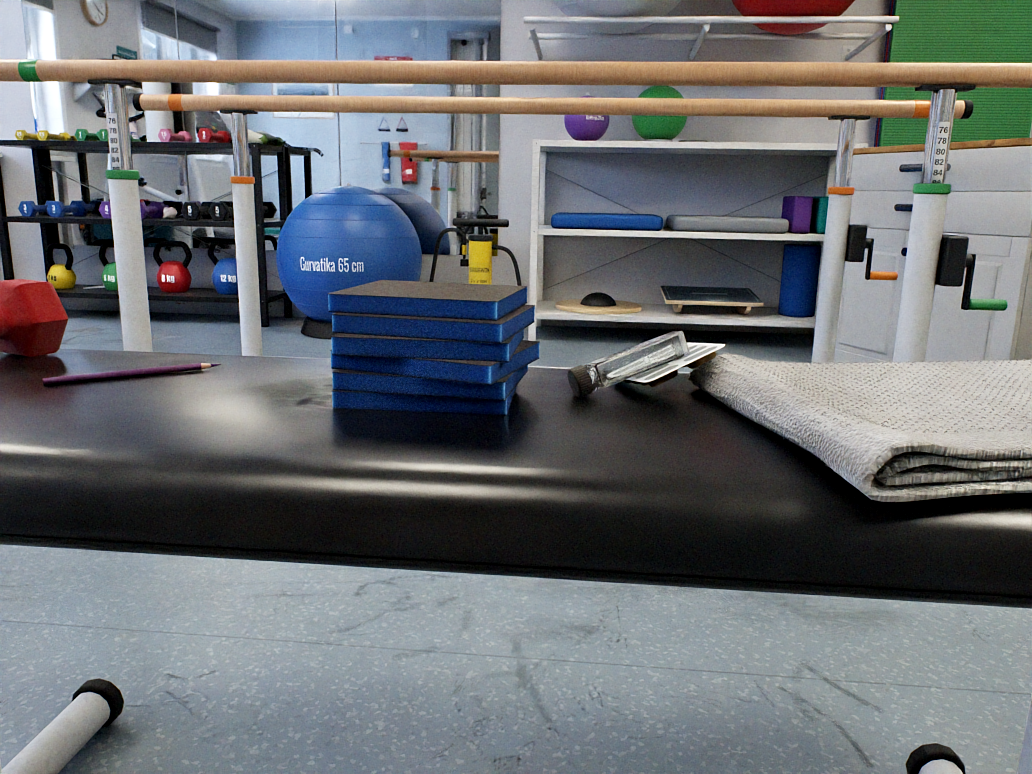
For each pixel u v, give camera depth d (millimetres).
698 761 892
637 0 3003
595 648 1111
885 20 2976
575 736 930
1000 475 419
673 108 2195
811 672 1064
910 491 409
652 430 517
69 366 670
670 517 427
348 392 550
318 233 3229
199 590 1251
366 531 441
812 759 899
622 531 428
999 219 2383
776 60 3510
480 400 544
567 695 1006
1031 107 3353
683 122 3317
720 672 1061
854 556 417
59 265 3815
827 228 2237
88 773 857
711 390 585
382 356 540
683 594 1267
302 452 477
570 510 432
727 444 494
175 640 1112
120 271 1797
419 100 2257
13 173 3960
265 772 863
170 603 1210
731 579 425
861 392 545
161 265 3753
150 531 452
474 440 496
